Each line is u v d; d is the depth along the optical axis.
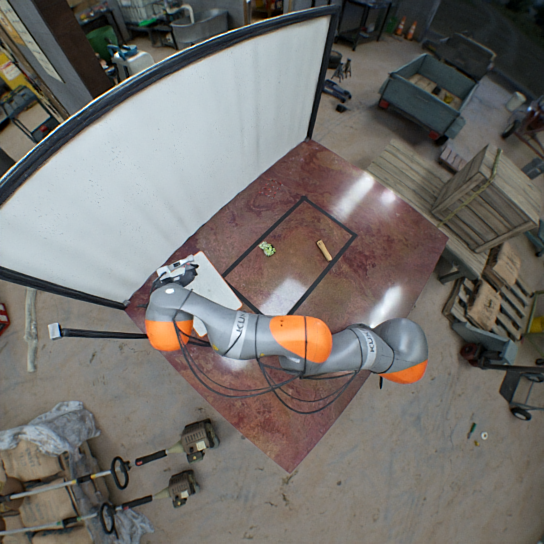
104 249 0.755
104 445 1.487
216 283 1.108
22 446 1.048
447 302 1.844
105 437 1.508
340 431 1.554
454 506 1.304
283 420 0.932
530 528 1.113
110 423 1.544
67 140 0.391
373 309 1.076
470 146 2.519
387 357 0.574
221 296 1.090
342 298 1.092
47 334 1.740
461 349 1.710
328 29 0.726
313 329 0.496
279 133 1.136
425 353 0.597
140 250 0.926
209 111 0.690
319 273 1.129
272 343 0.493
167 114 0.579
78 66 0.596
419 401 1.602
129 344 1.736
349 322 1.058
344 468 1.467
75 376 1.642
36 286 0.555
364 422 1.570
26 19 0.464
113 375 1.659
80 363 1.677
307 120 1.244
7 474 0.972
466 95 2.156
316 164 1.340
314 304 1.084
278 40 0.631
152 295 0.486
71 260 0.652
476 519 1.238
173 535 1.287
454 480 1.379
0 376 1.597
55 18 0.412
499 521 1.197
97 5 2.520
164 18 2.782
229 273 1.127
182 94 0.566
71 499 1.033
